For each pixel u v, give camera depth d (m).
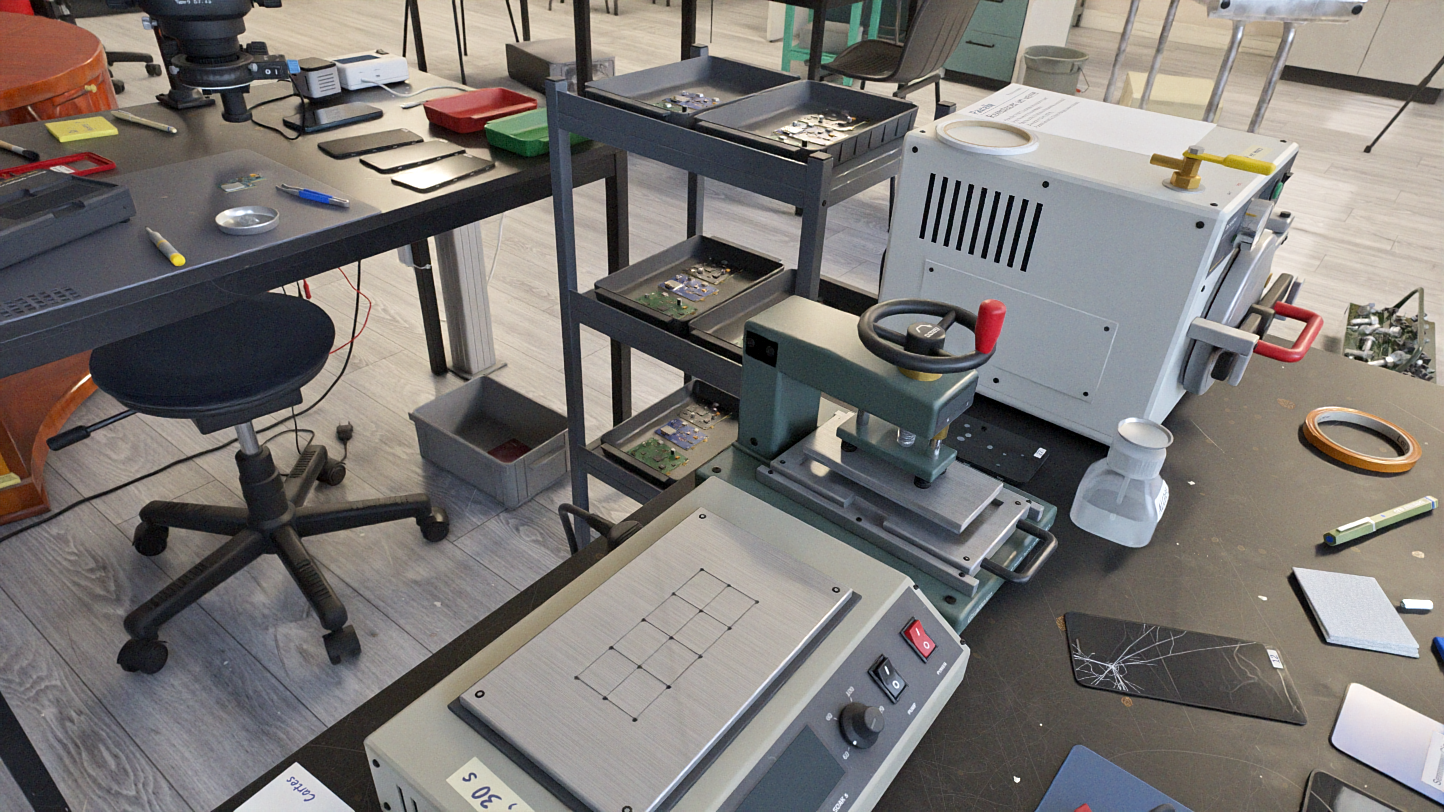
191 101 1.576
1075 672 0.636
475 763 0.475
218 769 1.364
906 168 0.860
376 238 1.259
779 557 0.600
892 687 0.550
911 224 0.881
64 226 1.090
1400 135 4.428
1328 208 3.566
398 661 1.540
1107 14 6.241
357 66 1.692
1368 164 4.040
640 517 0.750
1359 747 0.598
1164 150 0.830
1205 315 0.802
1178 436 0.887
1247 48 5.834
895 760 0.533
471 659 0.531
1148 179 0.764
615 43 5.341
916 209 0.871
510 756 0.476
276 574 1.694
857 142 1.142
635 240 3.028
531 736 0.479
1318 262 3.127
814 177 1.041
